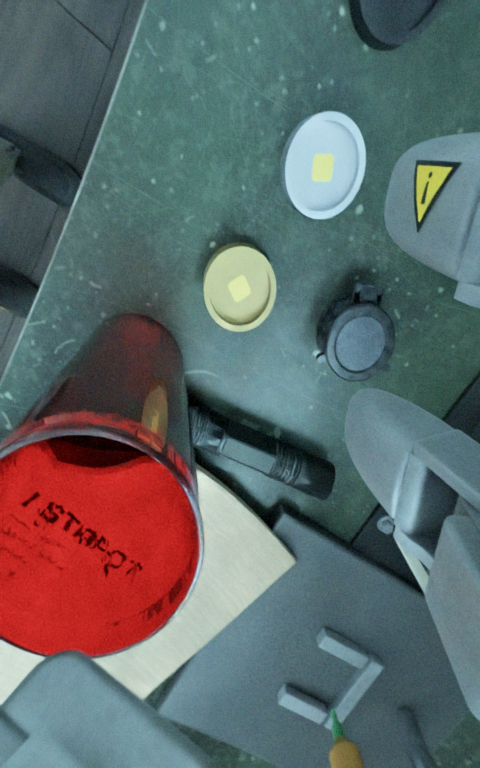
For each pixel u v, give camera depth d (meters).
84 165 0.975
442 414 0.344
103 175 0.268
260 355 0.315
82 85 0.930
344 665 0.409
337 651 0.391
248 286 0.286
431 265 0.102
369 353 0.296
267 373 0.320
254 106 0.263
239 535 0.352
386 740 0.444
